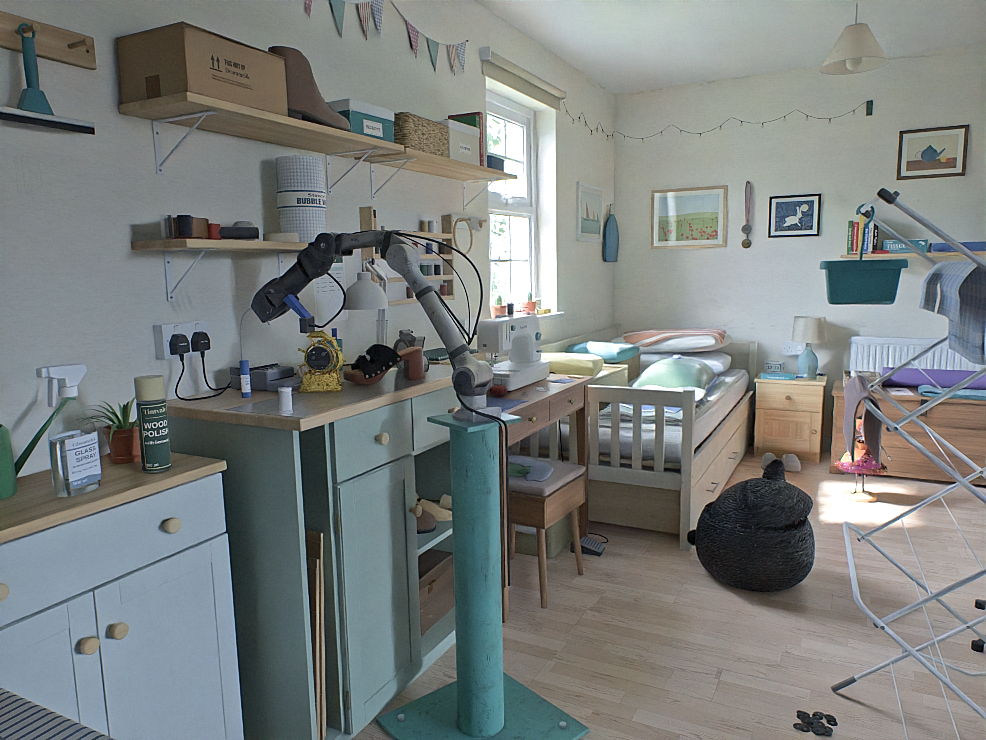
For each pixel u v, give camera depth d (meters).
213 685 1.609
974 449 3.750
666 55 4.024
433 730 1.871
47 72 1.536
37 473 1.529
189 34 1.573
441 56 2.925
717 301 4.772
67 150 1.583
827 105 4.310
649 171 4.862
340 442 1.684
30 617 1.238
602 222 4.752
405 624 1.974
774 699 1.992
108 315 1.689
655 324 4.990
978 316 1.392
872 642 2.278
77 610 1.310
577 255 4.424
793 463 4.128
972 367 4.081
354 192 2.474
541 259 4.166
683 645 2.284
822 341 4.321
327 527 1.701
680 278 4.865
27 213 1.515
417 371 2.053
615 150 4.951
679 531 3.124
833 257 4.410
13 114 1.433
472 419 1.707
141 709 1.446
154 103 1.623
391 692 1.920
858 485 3.864
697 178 4.722
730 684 2.068
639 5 3.237
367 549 1.800
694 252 4.797
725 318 4.763
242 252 2.043
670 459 3.070
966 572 2.769
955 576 2.737
